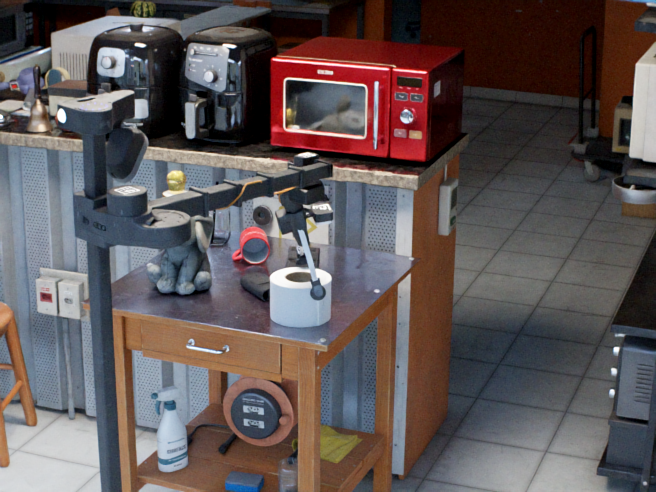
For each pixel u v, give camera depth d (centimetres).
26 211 445.5
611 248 642.4
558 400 485.5
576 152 742.0
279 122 409.8
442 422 467.0
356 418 432.1
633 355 408.1
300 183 322.9
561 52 905.0
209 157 411.1
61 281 445.2
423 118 393.7
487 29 917.4
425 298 424.0
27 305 462.4
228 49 407.4
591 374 506.9
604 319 558.3
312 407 349.0
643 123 393.7
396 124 397.2
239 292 369.1
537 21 903.6
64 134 431.9
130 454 377.8
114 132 298.4
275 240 409.9
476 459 443.2
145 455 442.2
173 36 425.0
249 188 312.0
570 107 914.6
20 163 444.4
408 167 399.4
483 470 436.2
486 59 924.7
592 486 426.4
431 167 402.6
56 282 445.4
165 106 424.3
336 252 400.5
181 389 451.5
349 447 401.7
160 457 385.1
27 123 445.6
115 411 305.9
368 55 408.8
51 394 466.9
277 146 419.5
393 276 382.4
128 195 279.0
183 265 366.4
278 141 411.9
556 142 826.3
